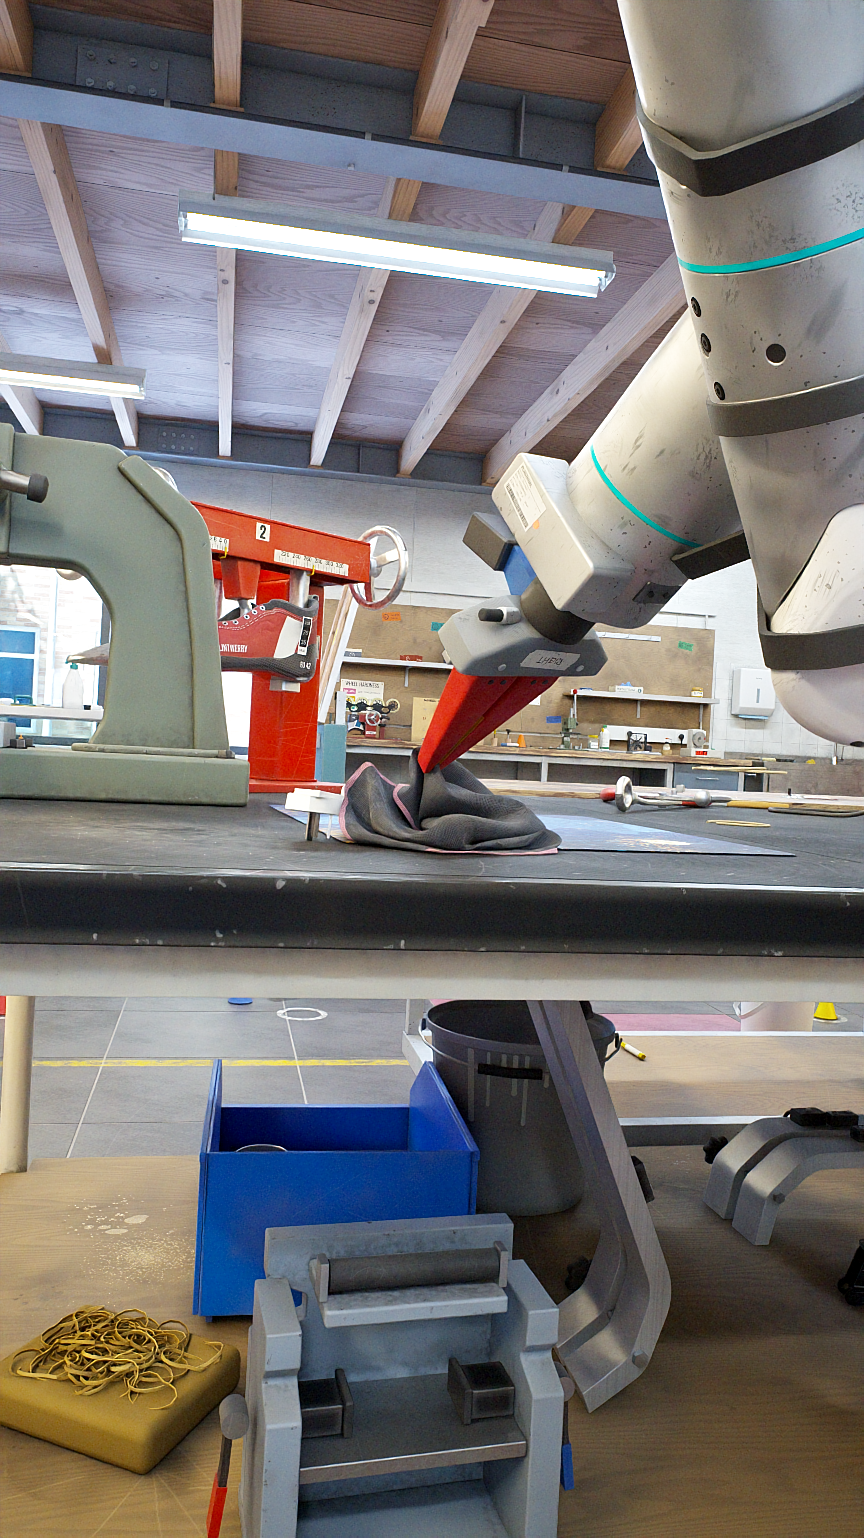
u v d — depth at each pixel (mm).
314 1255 929
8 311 5396
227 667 1427
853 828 1377
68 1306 1267
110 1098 2536
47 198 3829
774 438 451
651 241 4315
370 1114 1764
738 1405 1142
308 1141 1749
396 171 3468
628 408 589
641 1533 945
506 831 780
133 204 4239
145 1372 1050
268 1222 1247
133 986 613
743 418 450
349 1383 936
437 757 793
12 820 826
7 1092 1644
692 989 679
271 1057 2934
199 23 3145
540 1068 1554
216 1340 1212
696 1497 995
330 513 7517
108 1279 1335
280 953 629
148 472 1139
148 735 1157
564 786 2273
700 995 680
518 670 706
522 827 791
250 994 626
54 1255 1388
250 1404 901
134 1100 2531
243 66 3303
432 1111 1556
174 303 5186
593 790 2095
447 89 3077
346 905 585
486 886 600
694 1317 1319
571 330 5256
